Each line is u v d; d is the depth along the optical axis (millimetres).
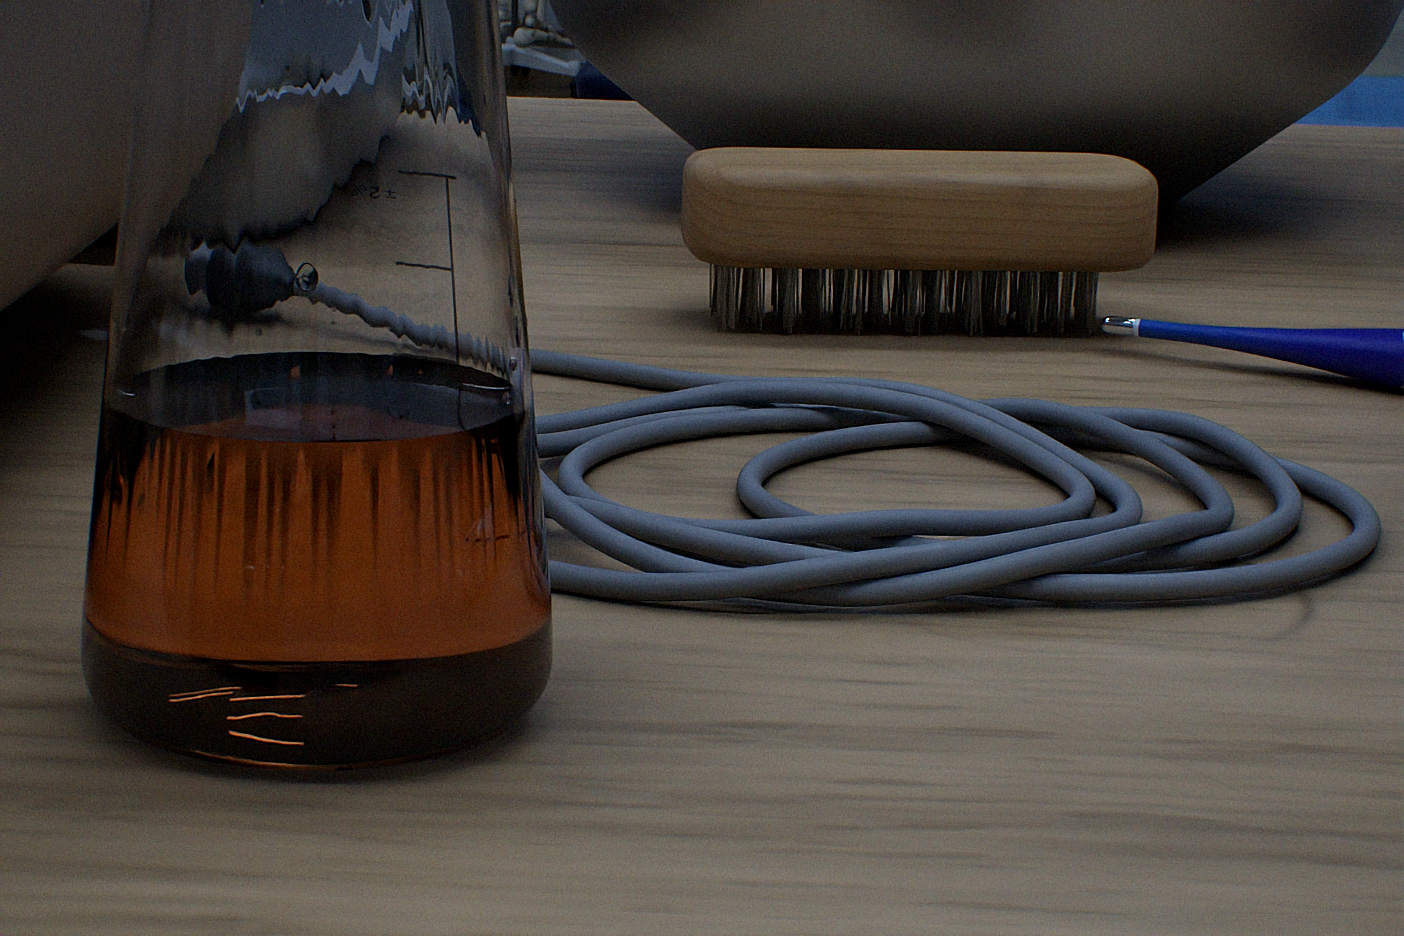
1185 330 636
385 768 390
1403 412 601
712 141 797
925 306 671
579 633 447
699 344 643
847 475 540
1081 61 730
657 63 770
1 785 380
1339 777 397
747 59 748
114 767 387
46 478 523
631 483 531
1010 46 727
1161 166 777
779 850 366
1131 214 650
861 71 737
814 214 643
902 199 643
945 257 647
